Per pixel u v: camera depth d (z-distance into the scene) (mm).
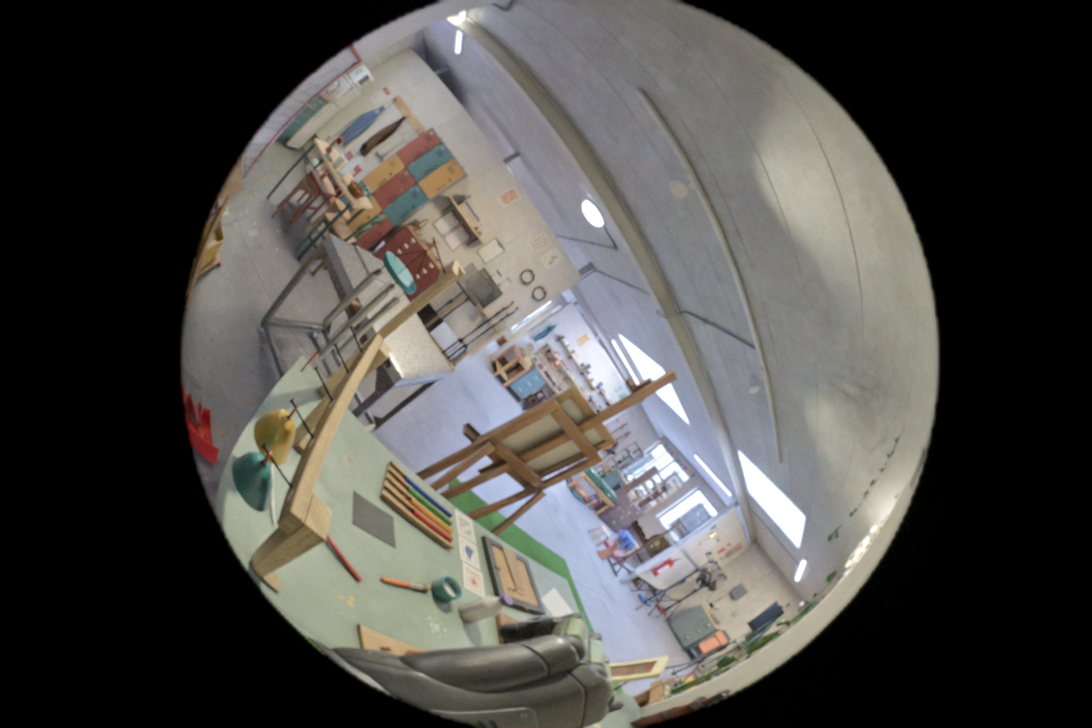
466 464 1409
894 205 432
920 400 640
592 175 2632
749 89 767
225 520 194
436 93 3526
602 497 7167
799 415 2080
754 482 4548
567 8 945
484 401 5614
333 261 1433
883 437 1079
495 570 939
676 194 1592
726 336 2621
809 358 1640
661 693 1434
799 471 2480
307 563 371
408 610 519
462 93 4090
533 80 2152
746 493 4819
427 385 2139
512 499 1687
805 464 2299
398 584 557
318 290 2504
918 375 648
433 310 4919
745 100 849
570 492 6724
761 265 1623
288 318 1866
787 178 1006
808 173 863
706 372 3605
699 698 451
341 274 1433
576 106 2065
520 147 4026
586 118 2109
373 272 586
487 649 77
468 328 5030
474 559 922
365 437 859
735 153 1193
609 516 7371
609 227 3462
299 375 706
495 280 4876
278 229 2076
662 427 9779
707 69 851
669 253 2639
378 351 545
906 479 756
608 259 4287
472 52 2410
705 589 5778
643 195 2335
